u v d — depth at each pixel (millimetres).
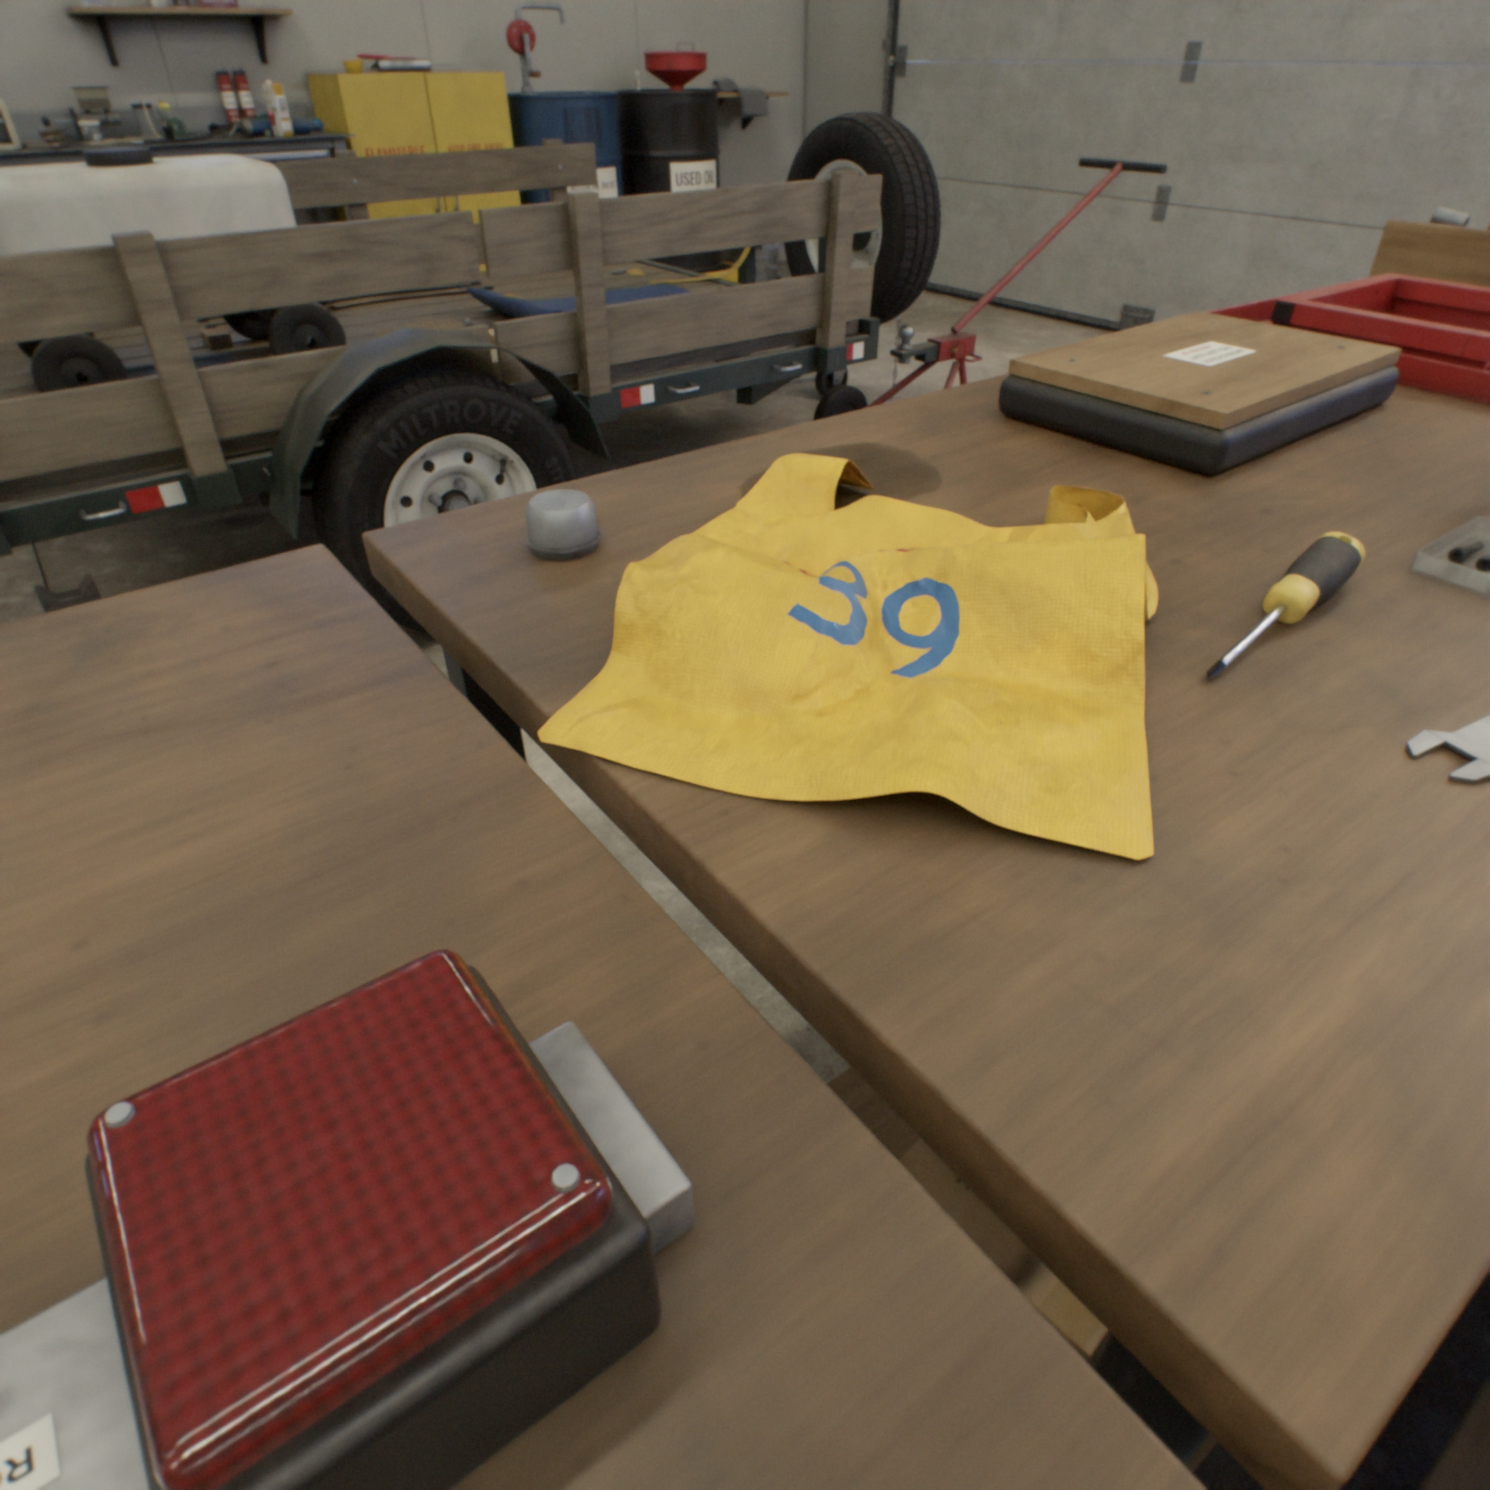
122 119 4135
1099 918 399
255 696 540
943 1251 288
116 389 1821
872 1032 356
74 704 534
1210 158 4224
